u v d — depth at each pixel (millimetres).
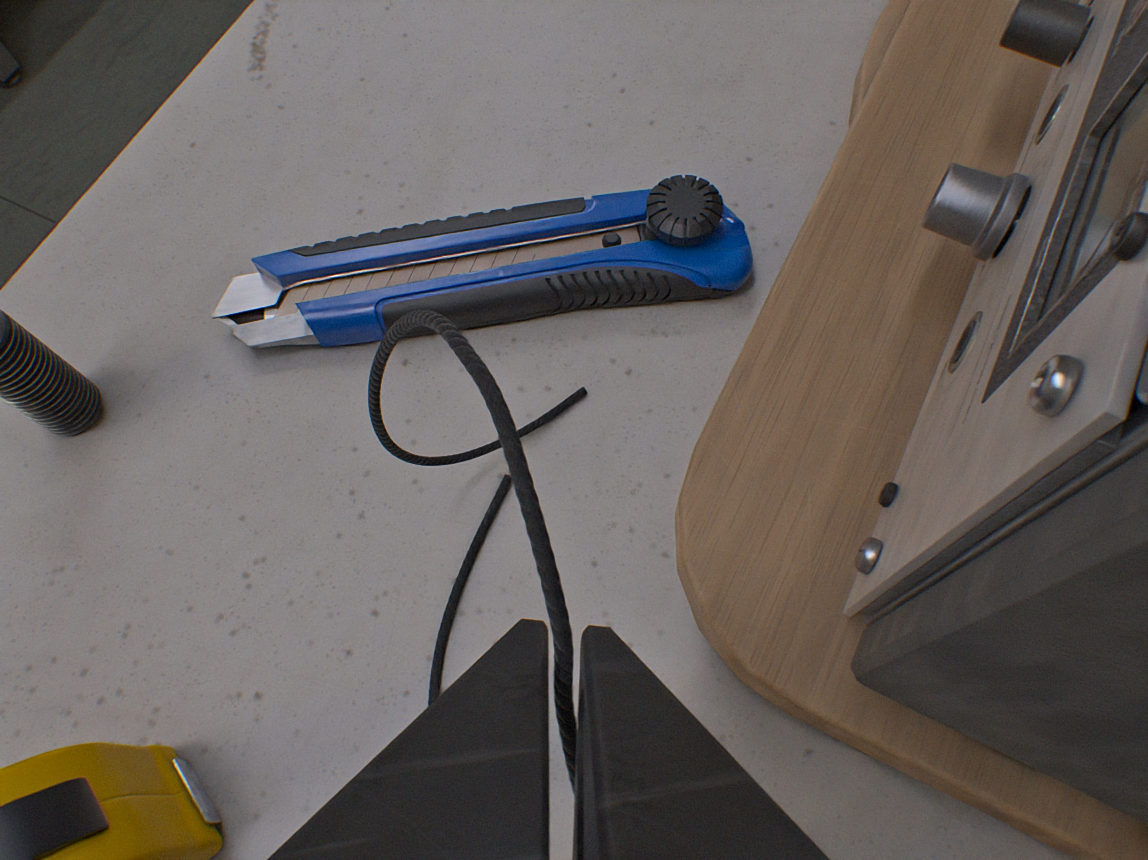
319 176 315
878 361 240
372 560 258
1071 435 99
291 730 240
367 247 283
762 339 244
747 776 96
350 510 264
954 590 134
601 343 284
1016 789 196
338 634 249
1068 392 105
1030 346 136
